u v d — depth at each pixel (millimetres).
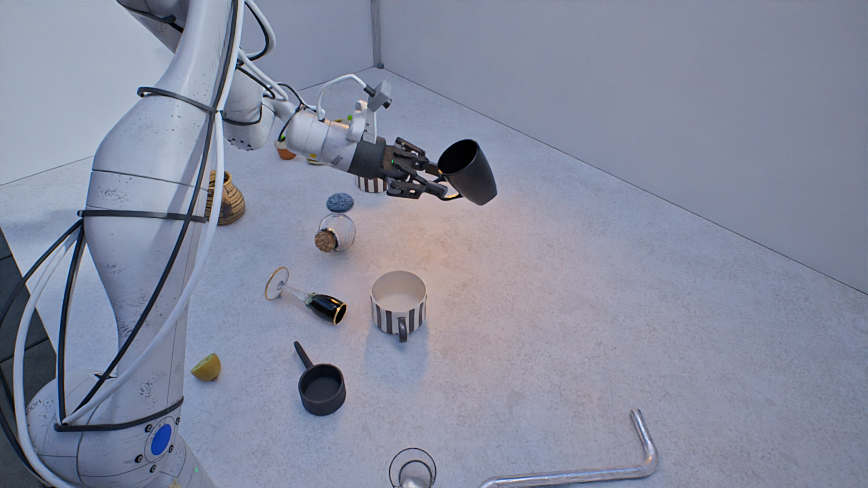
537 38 1249
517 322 882
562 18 1173
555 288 950
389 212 1120
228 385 768
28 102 1115
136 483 396
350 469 673
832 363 833
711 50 969
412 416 736
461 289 941
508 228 1088
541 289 947
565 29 1181
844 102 854
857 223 920
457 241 1049
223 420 723
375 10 1643
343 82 1671
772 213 1023
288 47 1506
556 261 1010
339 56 1657
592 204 1167
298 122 724
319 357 812
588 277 976
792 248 1026
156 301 395
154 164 386
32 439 378
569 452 701
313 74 1620
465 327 870
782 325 895
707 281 977
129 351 382
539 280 966
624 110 1163
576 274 982
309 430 715
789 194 983
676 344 854
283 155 1267
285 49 1502
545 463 688
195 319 866
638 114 1142
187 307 438
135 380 384
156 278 393
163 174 390
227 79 423
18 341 386
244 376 781
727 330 882
